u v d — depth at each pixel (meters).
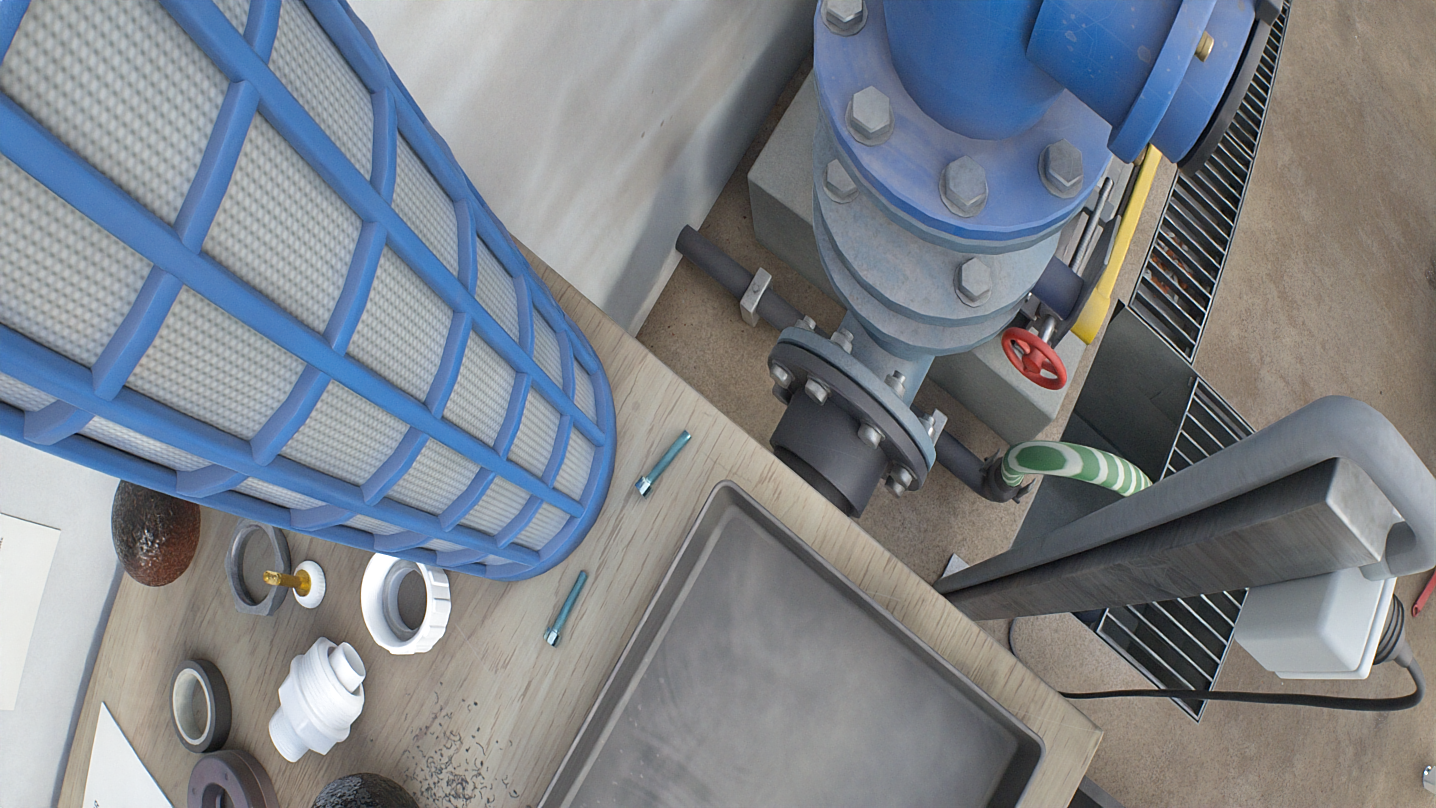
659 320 1.311
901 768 0.387
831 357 0.830
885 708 0.394
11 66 0.066
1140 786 1.111
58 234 0.088
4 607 0.340
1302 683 1.107
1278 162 1.283
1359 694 1.086
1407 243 1.229
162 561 0.379
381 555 0.401
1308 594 0.287
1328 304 1.224
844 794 0.387
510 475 0.295
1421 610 1.094
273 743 0.414
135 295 0.111
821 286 1.277
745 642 0.405
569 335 0.359
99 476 0.412
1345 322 1.214
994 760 0.384
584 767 0.398
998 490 1.091
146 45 0.093
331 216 0.161
